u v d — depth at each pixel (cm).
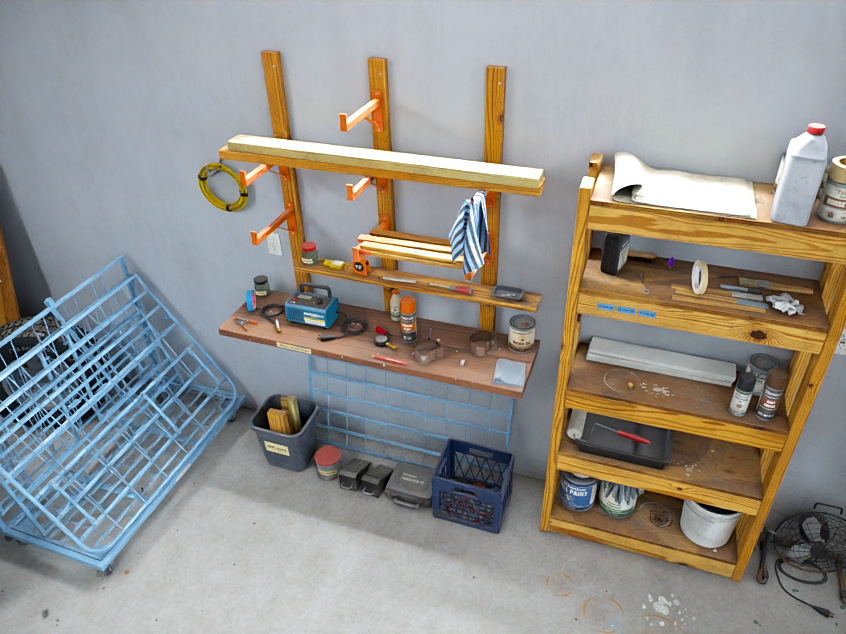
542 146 245.7
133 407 372.4
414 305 280.2
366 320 303.2
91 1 276.5
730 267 245.9
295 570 300.4
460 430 340.8
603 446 279.2
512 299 271.6
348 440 366.1
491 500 302.1
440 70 243.0
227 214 314.9
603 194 220.7
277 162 267.3
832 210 199.3
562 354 255.0
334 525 320.1
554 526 309.9
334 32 248.7
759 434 244.7
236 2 255.2
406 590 291.0
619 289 235.5
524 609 282.3
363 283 309.8
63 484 344.4
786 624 273.2
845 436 268.1
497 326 297.2
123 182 326.4
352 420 364.9
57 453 362.6
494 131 244.7
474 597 287.5
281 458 344.3
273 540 313.8
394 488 328.5
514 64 233.0
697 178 227.1
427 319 302.8
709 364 263.6
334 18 245.7
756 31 202.9
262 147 266.4
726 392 257.9
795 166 191.2
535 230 265.3
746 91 212.9
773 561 297.6
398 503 326.2
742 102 215.0
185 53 275.0
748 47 206.0
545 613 280.5
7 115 328.4
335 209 292.4
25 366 387.8
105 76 295.2
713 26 206.1
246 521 323.1
